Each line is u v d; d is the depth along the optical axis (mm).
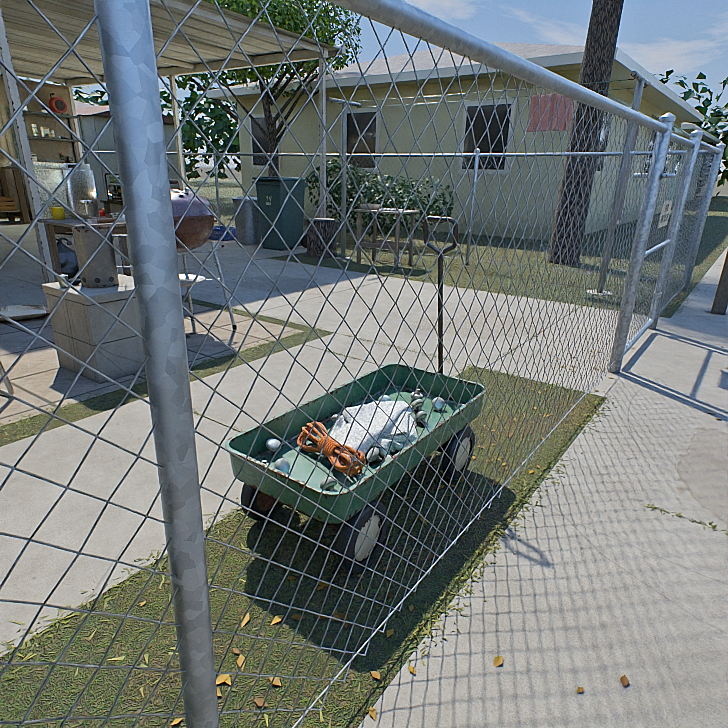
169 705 1035
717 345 3336
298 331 3431
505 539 1513
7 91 3962
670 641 1206
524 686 1087
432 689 1074
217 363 2827
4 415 2192
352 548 1298
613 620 1254
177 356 535
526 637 1199
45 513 1585
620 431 2177
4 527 1524
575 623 1241
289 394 2454
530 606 1284
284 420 1584
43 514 1581
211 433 2075
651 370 2878
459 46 854
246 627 1206
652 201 2520
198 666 668
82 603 1266
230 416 2221
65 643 1164
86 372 2575
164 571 1367
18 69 8876
